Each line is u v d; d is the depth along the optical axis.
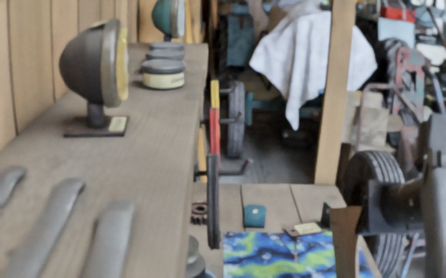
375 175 1.943
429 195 0.373
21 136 0.497
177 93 0.700
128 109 0.611
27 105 0.534
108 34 0.459
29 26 0.517
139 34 1.332
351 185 2.329
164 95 0.686
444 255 0.282
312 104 3.411
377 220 0.557
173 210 0.356
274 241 1.088
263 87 6.189
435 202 0.350
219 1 6.681
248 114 3.677
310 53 3.024
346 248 0.718
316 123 4.763
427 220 0.356
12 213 0.331
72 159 0.441
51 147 0.469
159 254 0.298
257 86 6.228
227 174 0.537
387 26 4.570
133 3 1.228
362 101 2.540
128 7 1.161
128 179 0.405
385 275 1.928
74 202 0.341
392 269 1.907
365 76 3.292
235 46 4.710
